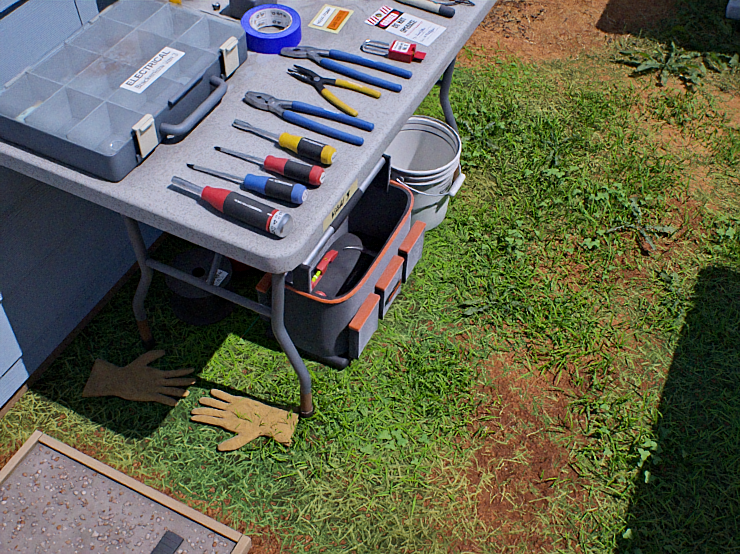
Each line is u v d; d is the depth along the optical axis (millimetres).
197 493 1768
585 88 2742
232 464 1815
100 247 1949
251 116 1433
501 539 1722
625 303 2138
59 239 1792
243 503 1756
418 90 1503
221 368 1980
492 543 1716
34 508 1701
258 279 2167
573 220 2345
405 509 1759
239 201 1243
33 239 1719
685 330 2100
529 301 2139
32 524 1677
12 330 1764
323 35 1603
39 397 1911
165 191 1304
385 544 1708
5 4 1426
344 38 1599
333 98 1456
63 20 1574
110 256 1995
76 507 1706
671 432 1905
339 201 1320
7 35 1465
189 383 1926
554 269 2211
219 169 1341
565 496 1791
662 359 2040
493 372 1996
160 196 1296
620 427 1876
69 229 1812
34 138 1324
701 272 2234
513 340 2062
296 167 1306
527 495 1789
